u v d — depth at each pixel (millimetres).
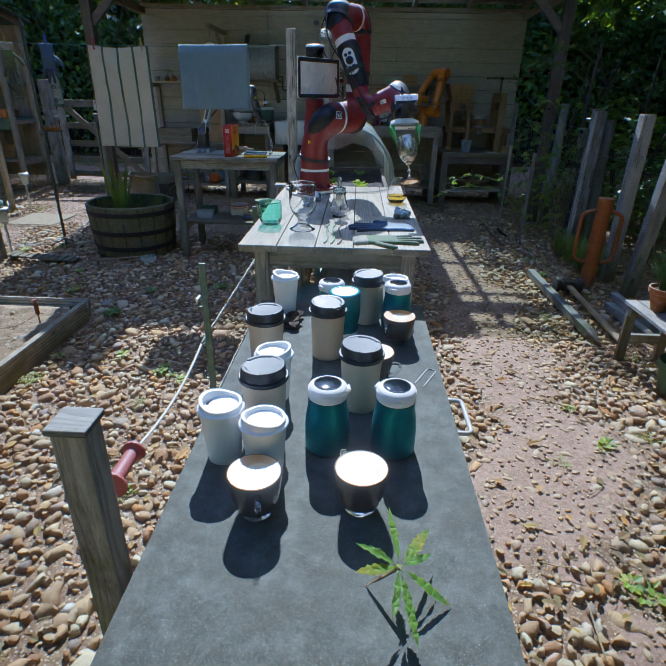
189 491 825
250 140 6500
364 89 2130
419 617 633
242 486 730
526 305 3239
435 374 1188
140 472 1741
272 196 3770
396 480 858
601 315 3096
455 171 6552
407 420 873
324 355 1226
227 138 3647
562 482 1730
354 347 990
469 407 2139
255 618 628
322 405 865
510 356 2571
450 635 613
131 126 3433
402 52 6012
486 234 4844
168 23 5990
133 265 3799
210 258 3998
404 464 896
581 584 1387
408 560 649
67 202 5840
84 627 1250
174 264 3846
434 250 4257
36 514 1564
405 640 606
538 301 3297
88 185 6819
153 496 1659
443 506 806
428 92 6179
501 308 3153
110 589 915
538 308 3150
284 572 689
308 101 2294
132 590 660
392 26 5905
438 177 6497
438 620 630
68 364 2421
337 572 690
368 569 601
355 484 738
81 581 1367
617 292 3306
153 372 2345
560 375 2422
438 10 5834
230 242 4433
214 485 839
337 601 651
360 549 726
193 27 5996
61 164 6810
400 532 756
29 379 2252
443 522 775
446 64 6045
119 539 907
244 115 5843
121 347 2614
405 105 1992
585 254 3499
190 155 3747
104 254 3973
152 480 1699
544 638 1248
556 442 1934
